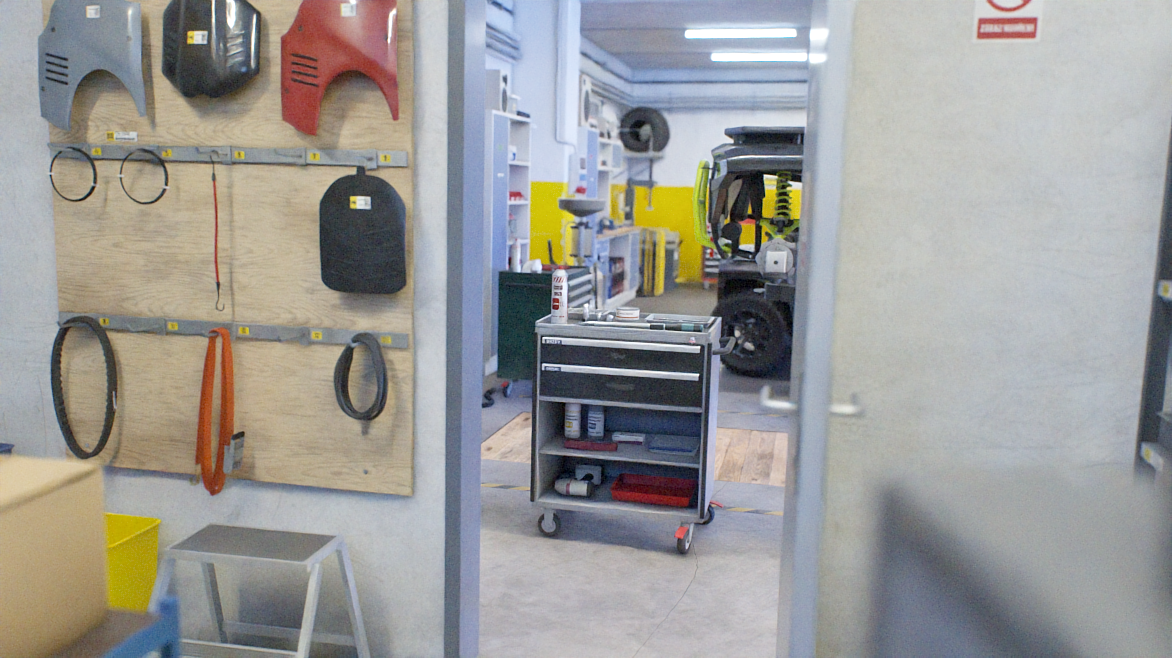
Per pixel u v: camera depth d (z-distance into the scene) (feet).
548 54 29.398
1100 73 7.513
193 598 9.977
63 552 4.353
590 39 39.271
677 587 11.714
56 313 9.888
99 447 9.589
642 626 10.653
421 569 9.362
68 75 9.037
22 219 9.828
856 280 8.114
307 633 8.178
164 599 4.761
